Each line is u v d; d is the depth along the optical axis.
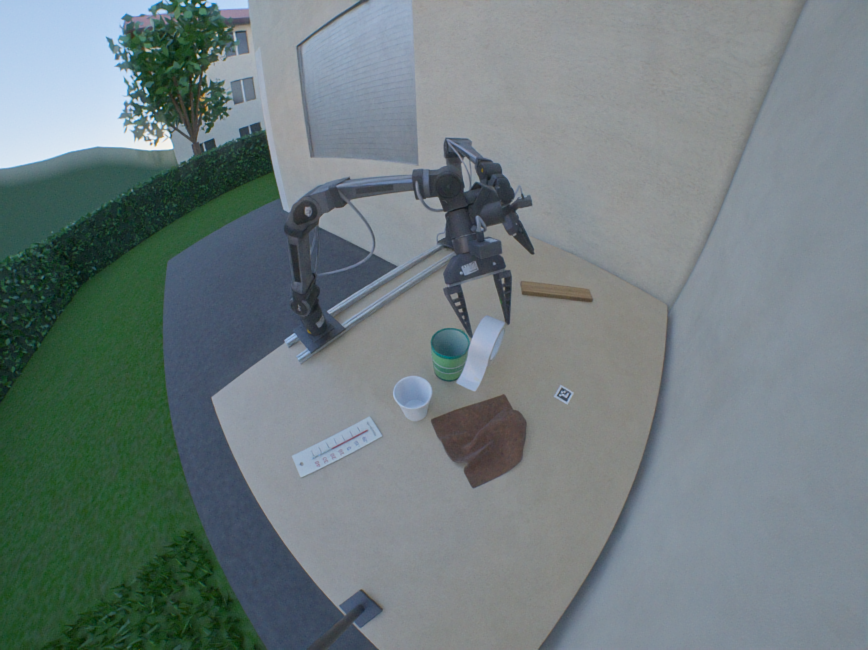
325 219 2.787
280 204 3.984
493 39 0.731
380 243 2.278
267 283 2.229
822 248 0.119
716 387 0.324
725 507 0.151
